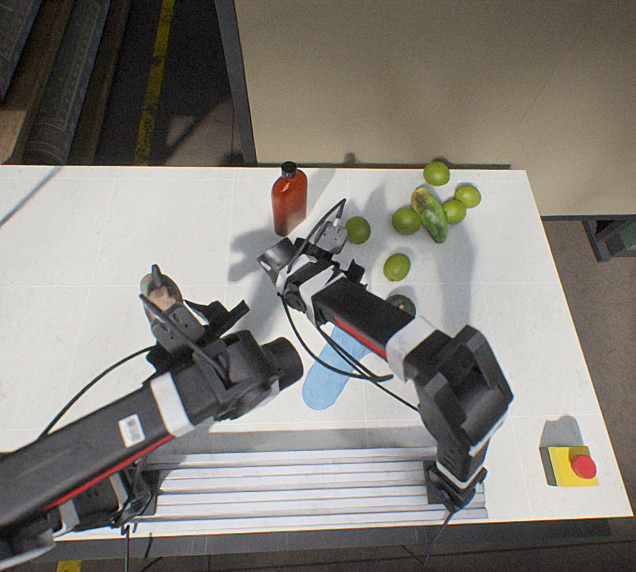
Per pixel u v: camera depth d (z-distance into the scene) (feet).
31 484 0.986
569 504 2.424
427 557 2.187
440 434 1.344
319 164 4.216
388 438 2.535
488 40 3.008
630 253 6.149
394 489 2.296
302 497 2.257
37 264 2.928
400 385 2.680
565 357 2.817
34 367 2.617
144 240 3.054
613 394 5.337
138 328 2.761
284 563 4.375
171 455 2.317
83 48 6.508
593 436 2.599
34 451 1.023
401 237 3.174
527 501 2.420
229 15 2.727
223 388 1.227
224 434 2.499
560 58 3.181
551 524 2.382
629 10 2.848
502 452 2.531
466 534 2.340
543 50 3.108
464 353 1.361
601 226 6.404
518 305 2.971
